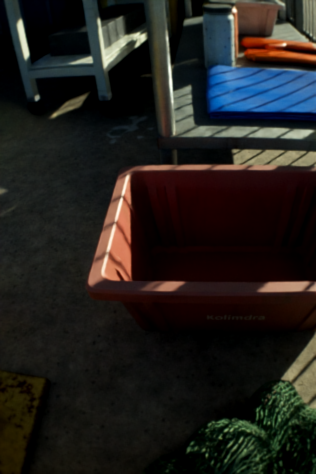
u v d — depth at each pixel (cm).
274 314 60.2
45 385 61.3
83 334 71.3
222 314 61.4
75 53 141.5
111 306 75.9
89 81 176.5
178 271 80.4
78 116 145.6
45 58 144.7
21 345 70.1
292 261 79.1
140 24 175.0
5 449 51.5
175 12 210.9
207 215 79.6
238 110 81.8
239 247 83.0
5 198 108.1
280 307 58.0
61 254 88.4
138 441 54.5
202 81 102.3
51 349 69.1
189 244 84.3
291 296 50.4
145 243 79.1
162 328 68.3
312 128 77.8
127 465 51.3
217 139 77.5
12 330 73.0
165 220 81.5
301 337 65.7
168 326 68.4
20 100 168.9
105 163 116.6
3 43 276.6
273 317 61.2
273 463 34.0
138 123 135.3
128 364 65.7
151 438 54.7
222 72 100.1
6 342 70.8
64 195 106.0
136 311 63.1
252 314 60.7
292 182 72.8
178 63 116.6
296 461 32.2
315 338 65.0
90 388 62.5
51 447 54.0
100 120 140.5
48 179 113.2
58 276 83.2
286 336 66.4
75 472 50.5
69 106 154.7
